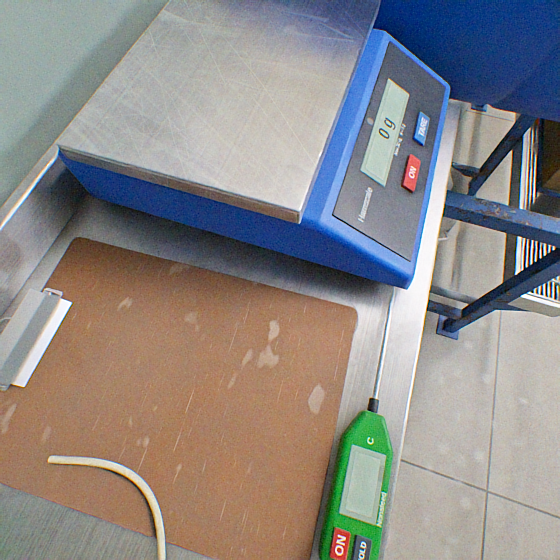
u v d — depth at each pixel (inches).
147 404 11.58
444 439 43.30
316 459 10.92
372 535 9.49
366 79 13.50
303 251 12.48
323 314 12.89
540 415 44.47
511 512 40.14
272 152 10.63
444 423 44.06
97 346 12.39
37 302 12.56
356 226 11.28
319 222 10.82
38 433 11.21
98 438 11.15
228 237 14.40
